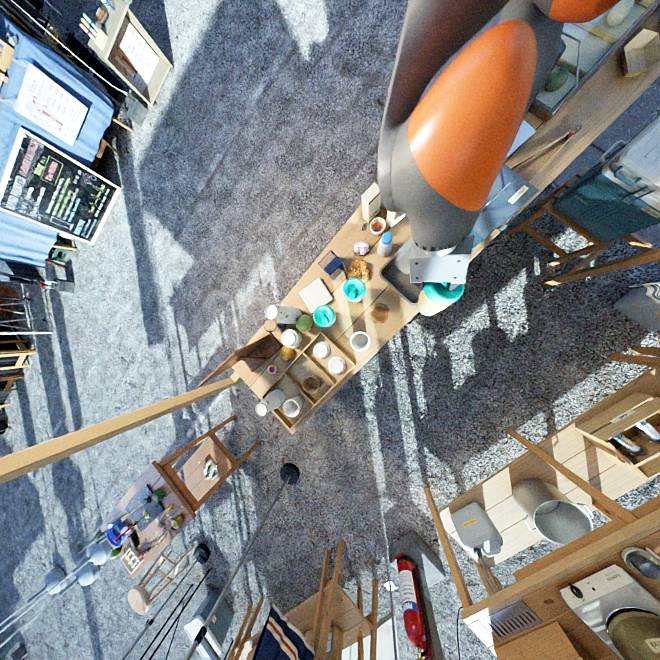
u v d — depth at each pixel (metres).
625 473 1.069
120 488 2.494
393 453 1.610
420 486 1.573
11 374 2.797
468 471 1.478
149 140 2.058
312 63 1.596
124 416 0.572
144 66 1.891
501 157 0.193
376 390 1.626
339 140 1.576
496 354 1.390
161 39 1.959
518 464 1.191
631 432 1.054
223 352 1.981
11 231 1.972
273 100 1.696
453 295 0.422
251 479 1.975
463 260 0.327
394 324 0.739
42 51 1.491
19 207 1.873
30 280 2.200
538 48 0.412
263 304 1.837
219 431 2.065
